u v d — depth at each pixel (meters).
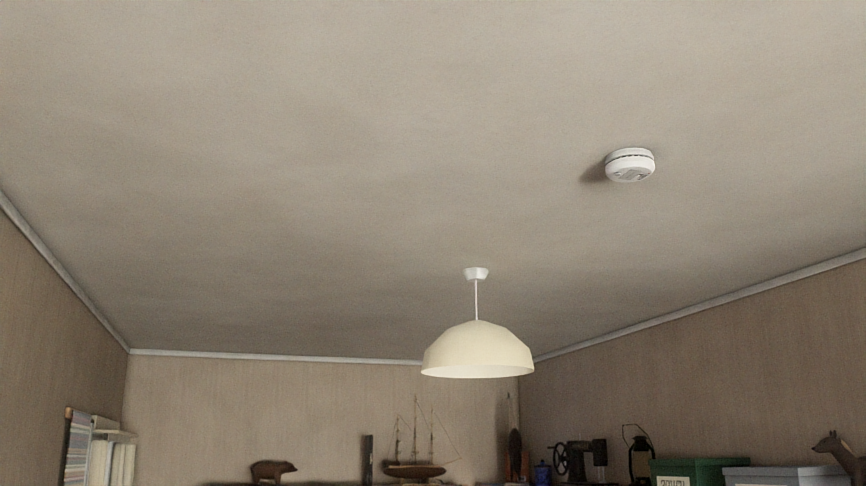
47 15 1.014
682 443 3.026
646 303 2.978
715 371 2.859
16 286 1.900
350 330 3.567
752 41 1.091
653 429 3.244
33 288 2.068
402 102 1.285
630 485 2.990
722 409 2.796
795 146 1.466
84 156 1.501
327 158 1.523
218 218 1.899
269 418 4.290
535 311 3.124
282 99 1.271
